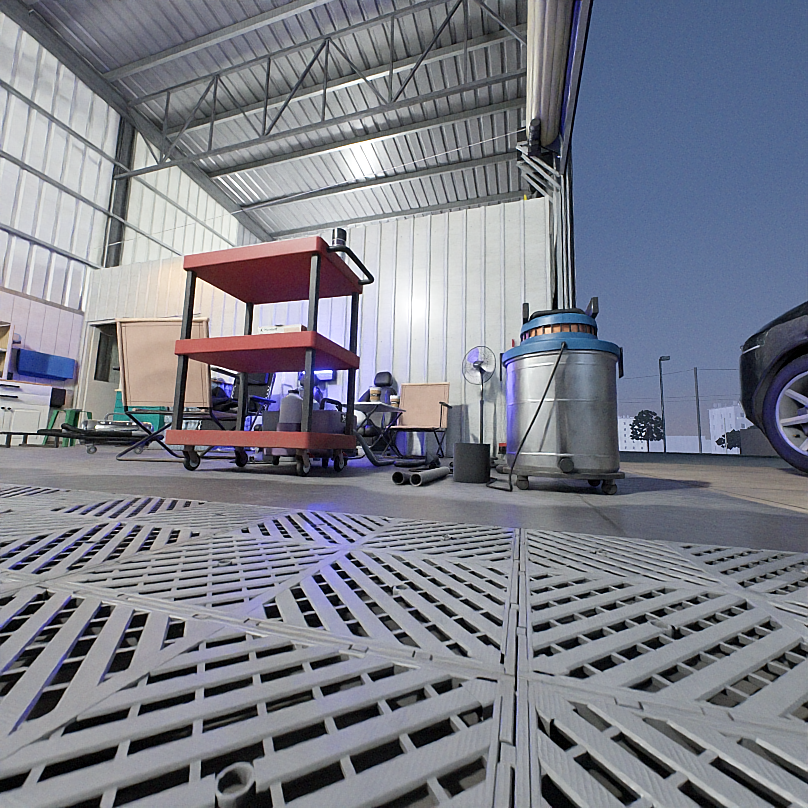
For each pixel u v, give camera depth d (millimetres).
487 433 4116
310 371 1338
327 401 1988
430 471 1286
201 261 1524
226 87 6315
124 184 7048
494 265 4323
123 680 193
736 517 734
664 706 185
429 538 506
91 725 173
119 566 365
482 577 374
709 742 162
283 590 316
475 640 243
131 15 5781
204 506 706
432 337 4441
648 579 366
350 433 1657
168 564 379
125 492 859
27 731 158
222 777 140
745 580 375
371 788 136
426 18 5645
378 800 133
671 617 284
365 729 165
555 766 148
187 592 307
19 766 142
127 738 157
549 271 4108
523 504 832
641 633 258
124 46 6222
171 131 7703
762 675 262
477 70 6342
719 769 168
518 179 8654
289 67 6432
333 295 1787
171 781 170
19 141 5600
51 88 5989
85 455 2519
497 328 4224
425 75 6461
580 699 188
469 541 500
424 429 3412
